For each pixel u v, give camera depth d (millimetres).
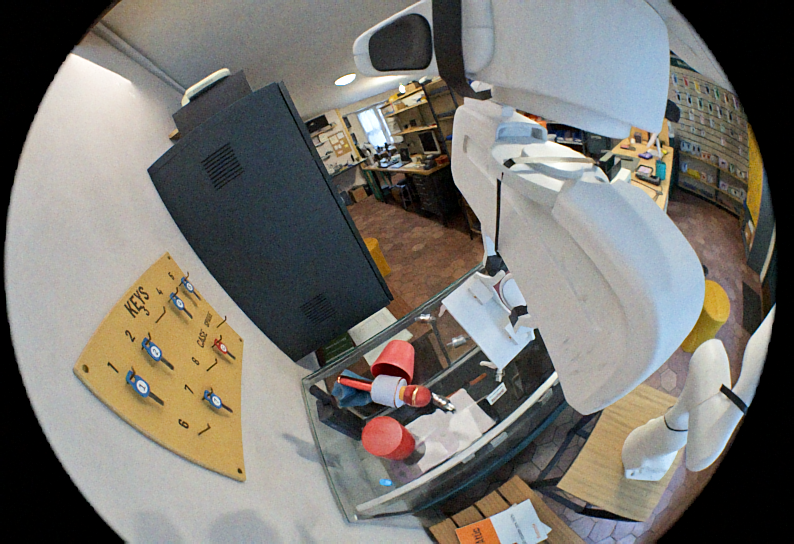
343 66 2058
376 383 527
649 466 150
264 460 306
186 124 417
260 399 451
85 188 143
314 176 596
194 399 250
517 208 108
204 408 258
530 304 108
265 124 486
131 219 283
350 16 955
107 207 209
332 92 3184
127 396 128
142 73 316
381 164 4152
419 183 3002
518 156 92
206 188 479
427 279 2406
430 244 2904
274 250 624
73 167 102
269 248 615
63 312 74
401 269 2717
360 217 4645
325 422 404
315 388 407
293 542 169
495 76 52
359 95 4578
